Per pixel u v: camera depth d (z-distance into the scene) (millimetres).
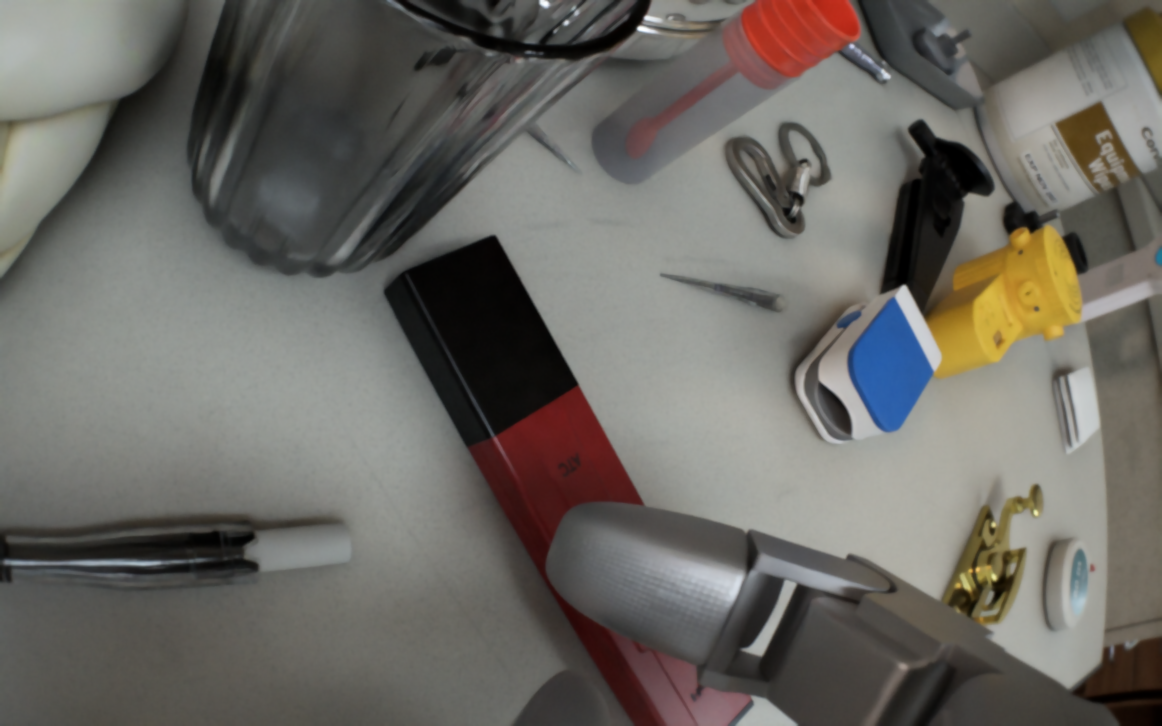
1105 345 604
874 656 99
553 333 209
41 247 138
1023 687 76
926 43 412
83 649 121
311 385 169
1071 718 67
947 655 96
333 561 152
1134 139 352
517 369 183
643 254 236
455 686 166
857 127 341
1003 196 443
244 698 139
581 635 185
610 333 220
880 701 95
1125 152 365
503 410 178
